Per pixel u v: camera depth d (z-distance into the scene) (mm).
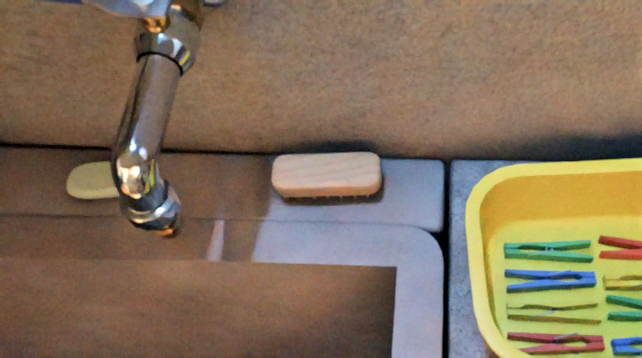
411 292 536
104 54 507
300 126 575
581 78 504
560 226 560
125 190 364
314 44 483
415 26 462
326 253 555
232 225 570
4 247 563
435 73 505
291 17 461
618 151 588
